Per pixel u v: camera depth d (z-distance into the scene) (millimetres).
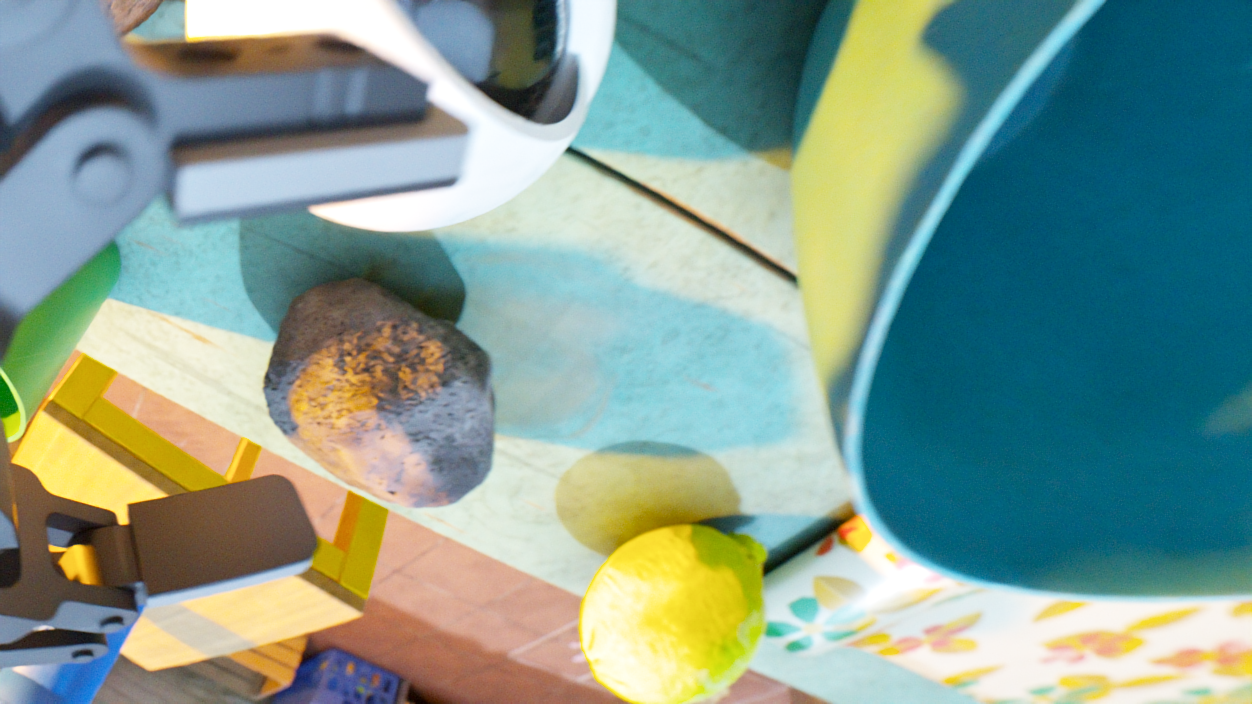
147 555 110
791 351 131
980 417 54
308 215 238
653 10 128
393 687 1606
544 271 188
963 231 69
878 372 76
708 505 174
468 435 176
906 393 69
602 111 152
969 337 62
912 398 68
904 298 79
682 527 174
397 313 193
